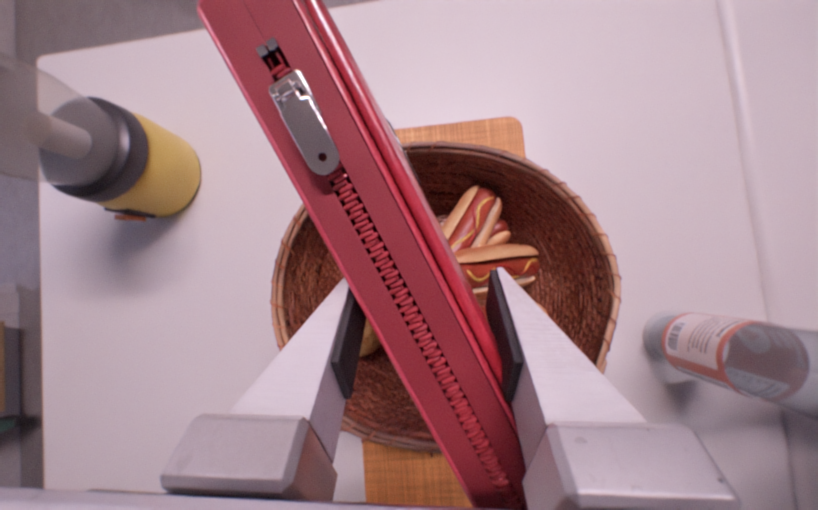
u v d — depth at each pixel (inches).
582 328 11.17
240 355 15.40
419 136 15.14
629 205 14.14
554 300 12.87
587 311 11.07
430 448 9.84
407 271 2.97
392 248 2.94
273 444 2.06
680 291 13.75
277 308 10.74
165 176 13.96
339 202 2.90
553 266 12.89
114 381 15.93
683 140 14.08
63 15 51.50
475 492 3.35
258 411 2.39
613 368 13.83
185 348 15.68
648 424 2.00
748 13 14.13
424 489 14.22
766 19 14.05
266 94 2.77
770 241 13.56
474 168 11.95
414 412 12.02
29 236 49.82
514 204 12.87
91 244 16.47
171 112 16.47
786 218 13.53
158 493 2.02
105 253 16.36
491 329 3.62
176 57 16.62
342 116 2.76
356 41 15.75
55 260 16.60
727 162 13.87
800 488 13.06
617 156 14.30
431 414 3.22
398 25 15.60
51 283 16.55
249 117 16.05
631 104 14.37
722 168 13.87
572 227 11.14
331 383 2.83
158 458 15.49
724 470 13.21
